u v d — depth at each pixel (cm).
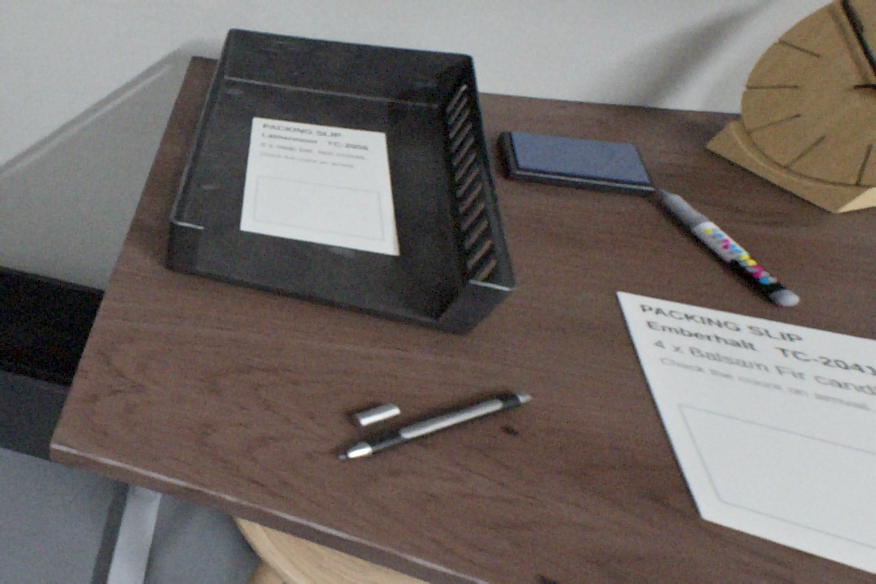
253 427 46.2
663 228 61.5
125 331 51.7
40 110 96.5
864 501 45.2
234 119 72.4
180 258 54.6
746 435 47.6
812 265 58.7
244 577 110.2
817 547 43.0
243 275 55.8
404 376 49.6
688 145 69.7
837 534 43.7
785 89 64.9
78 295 115.0
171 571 110.4
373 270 56.6
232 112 73.3
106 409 46.8
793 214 62.8
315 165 66.5
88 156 100.2
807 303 55.9
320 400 47.9
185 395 47.8
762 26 68.3
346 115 73.1
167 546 113.0
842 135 62.4
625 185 63.9
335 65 73.8
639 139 70.5
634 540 42.5
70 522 115.2
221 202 62.5
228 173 65.7
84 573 109.8
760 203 63.8
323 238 59.1
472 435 46.5
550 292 55.9
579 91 75.2
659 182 65.8
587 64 73.2
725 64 70.9
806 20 63.2
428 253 58.2
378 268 56.8
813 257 59.3
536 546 41.8
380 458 45.0
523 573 40.7
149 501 114.0
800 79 64.0
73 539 113.3
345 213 61.5
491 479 44.5
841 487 45.6
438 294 54.9
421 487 43.8
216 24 79.6
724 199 64.2
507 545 41.7
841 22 61.6
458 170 63.2
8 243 121.3
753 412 48.9
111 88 90.2
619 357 51.7
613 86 74.2
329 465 44.5
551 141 68.1
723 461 46.2
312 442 45.6
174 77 86.2
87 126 96.1
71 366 132.0
